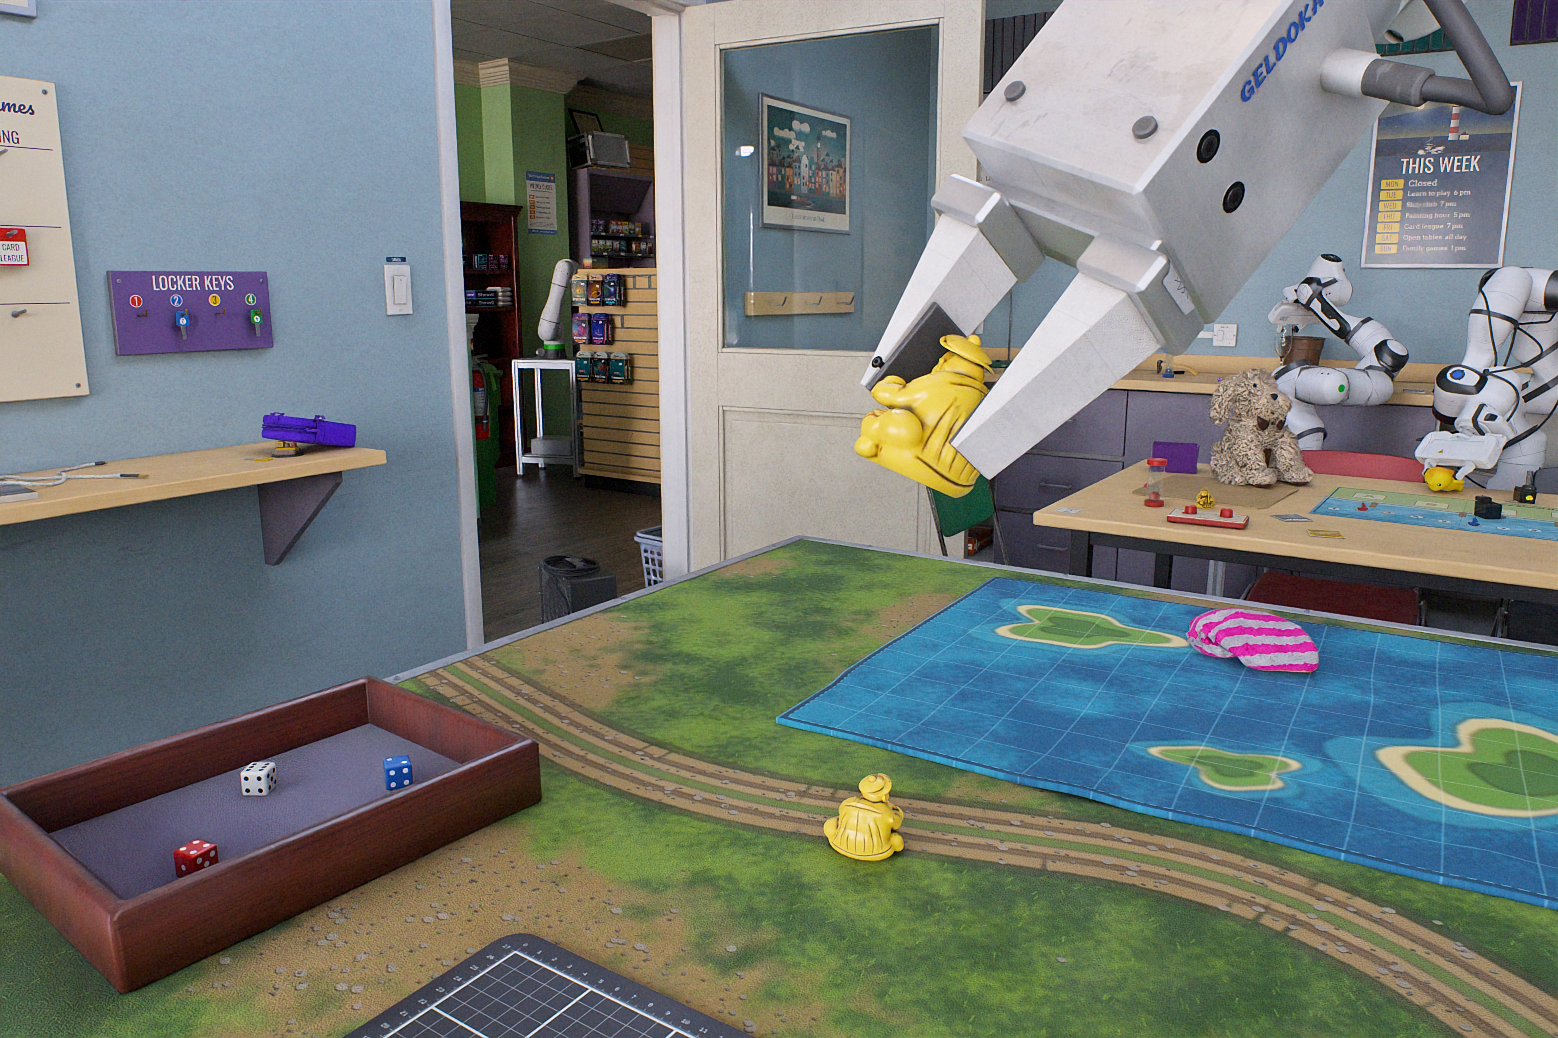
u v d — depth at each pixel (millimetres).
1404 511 2270
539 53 6884
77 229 1920
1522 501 2370
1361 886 567
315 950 512
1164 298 266
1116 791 668
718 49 3217
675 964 504
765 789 684
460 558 2765
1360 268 3862
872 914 545
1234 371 4143
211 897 502
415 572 2650
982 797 672
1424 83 252
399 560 2605
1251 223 284
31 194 1831
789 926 535
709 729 778
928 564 1247
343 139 2350
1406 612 2544
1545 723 774
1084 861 595
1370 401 3124
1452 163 3634
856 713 799
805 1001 477
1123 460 3965
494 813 637
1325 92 275
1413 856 588
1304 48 262
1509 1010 464
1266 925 533
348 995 479
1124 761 717
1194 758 721
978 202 305
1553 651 937
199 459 2027
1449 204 3660
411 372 2574
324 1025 459
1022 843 616
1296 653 871
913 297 312
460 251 2641
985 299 321
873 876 581
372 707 757
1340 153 291
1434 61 3624
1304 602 2641
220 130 2119
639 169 8750
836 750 742
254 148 2182
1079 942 520
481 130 7387
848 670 885
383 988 484
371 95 2395
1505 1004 468
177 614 2157
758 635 990
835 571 1216
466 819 620
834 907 552
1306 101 272
